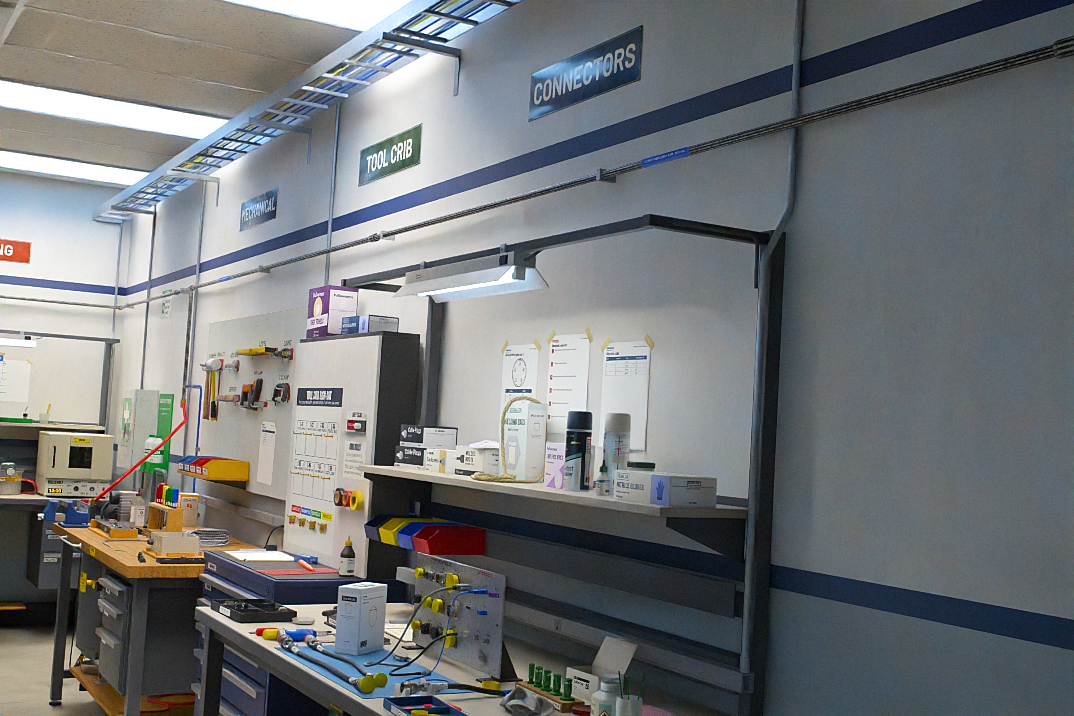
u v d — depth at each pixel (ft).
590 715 8.516
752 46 9.509
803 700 8.474
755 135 9.156
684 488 8.728
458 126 13.967
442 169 14.249
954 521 7.475
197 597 16.308
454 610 10.366
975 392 7.414
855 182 8.430
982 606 7.249
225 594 14.912
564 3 12.092
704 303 9.781
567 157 11.809
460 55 14.068
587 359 11.206
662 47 10.566
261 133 18.969
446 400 13.682
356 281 13.047
